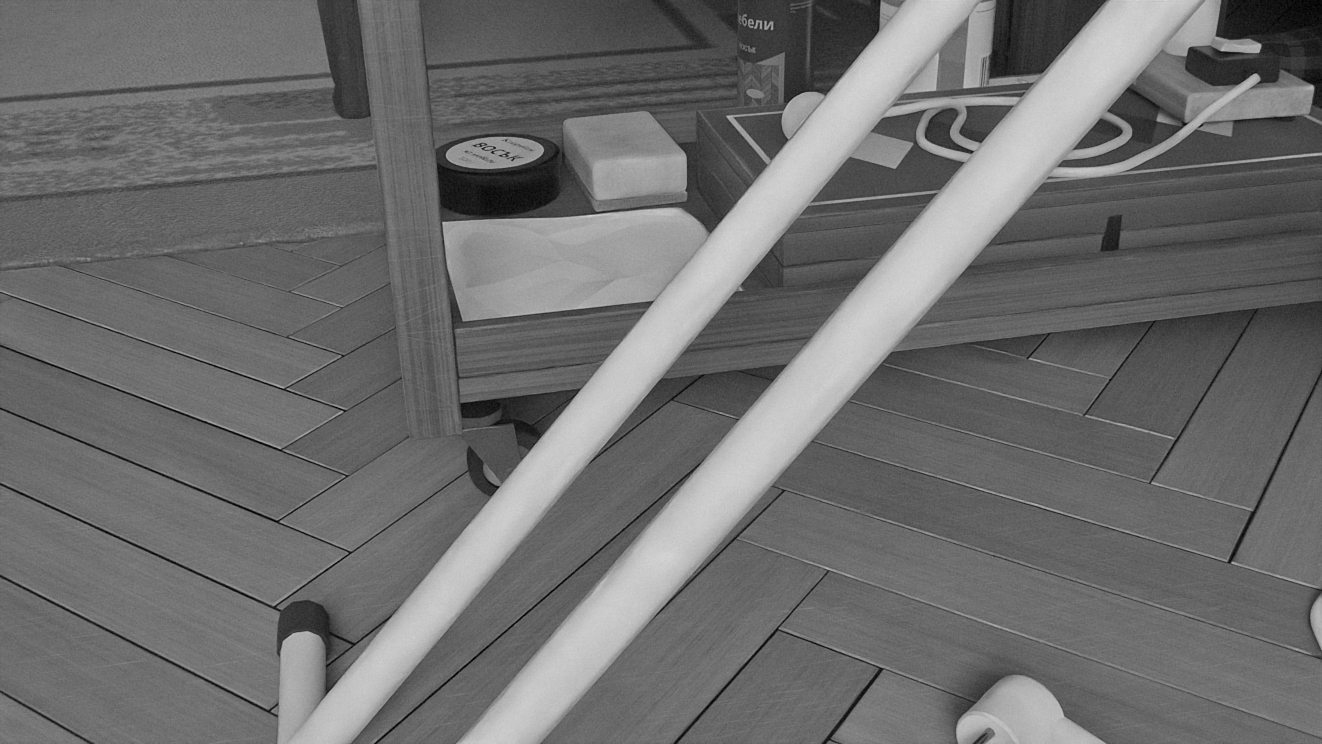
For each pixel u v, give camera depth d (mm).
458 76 1641
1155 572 765
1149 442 887
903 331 438
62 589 772
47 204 1290
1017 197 423
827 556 785
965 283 814
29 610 756
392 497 849
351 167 1364
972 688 684
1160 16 406
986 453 880
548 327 771
